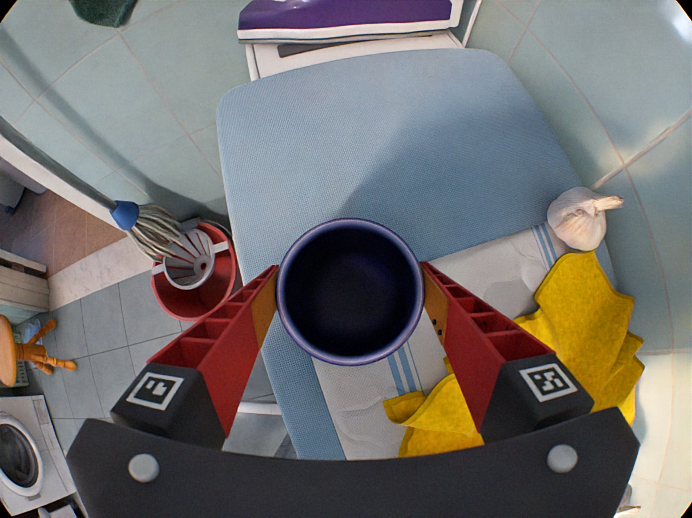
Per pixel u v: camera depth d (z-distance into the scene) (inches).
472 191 8.97
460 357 3.94
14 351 22.54
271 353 7.90
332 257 7.84
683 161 4.49
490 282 8.32
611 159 8.28
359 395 7.65
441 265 8.42
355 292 7.96
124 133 17.28
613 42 5.21
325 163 9.10
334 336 7.57
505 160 9.26
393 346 5.54
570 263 8.39
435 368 7.82
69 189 18.29
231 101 9.71
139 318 40.82
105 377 38.31
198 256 36.29
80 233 43.91
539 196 9.00
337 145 9.25
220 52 14.80
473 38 13.47
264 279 5.59
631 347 6.98
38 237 43.77
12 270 30.28
